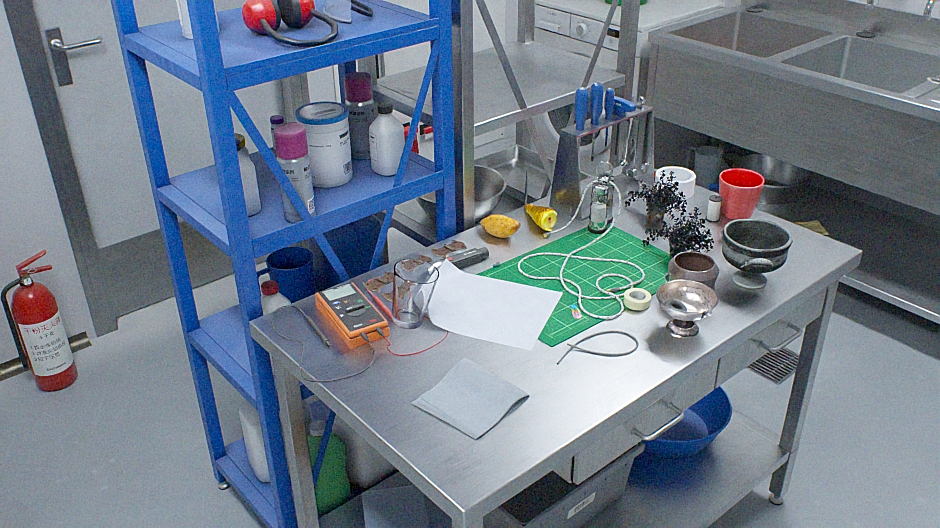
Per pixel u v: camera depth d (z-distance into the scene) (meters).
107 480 2.495
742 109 3.140
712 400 2.369
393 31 1.754
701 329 1.728
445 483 1.375
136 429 2.680
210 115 1.578
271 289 1.924
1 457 2.581
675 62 3.296
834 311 3.190
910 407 2.728
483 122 2.022
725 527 2.320
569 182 2.106
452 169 2.014
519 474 1.391
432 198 2.435
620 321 1.755
